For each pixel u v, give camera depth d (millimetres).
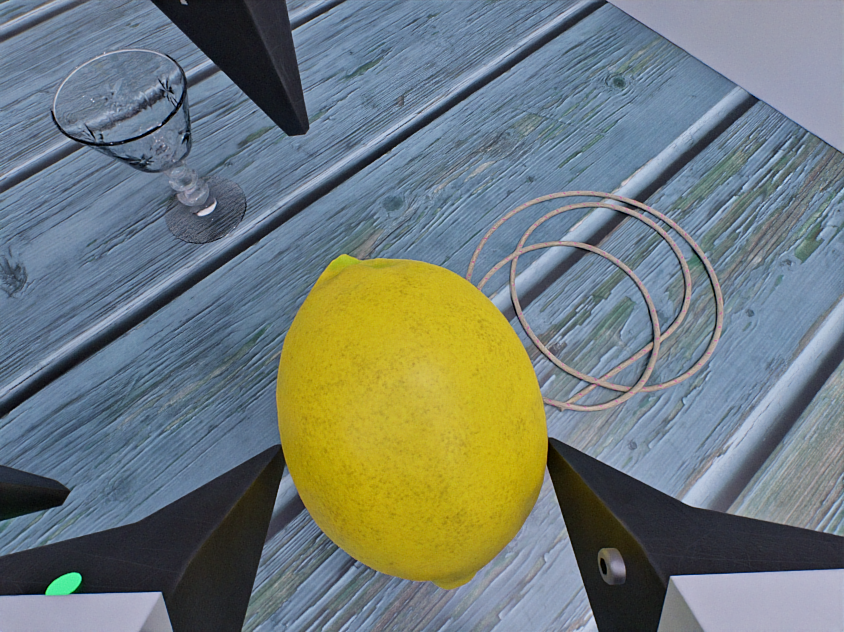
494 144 403
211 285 347
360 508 99
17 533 281
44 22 458
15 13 463
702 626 59
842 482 297
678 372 325
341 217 372
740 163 397
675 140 407
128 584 69
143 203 375
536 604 269
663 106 422
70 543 79
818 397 319
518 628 265
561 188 385
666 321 340
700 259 360
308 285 348
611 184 387
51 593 67
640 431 309
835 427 311
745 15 394
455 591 272
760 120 417
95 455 299
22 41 447
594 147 402
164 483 293
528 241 365
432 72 436
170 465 297
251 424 308
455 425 96
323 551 279
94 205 374
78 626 60
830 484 297
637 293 348
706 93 429
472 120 413
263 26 87
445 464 96
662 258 360
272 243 362
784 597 63
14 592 68
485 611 268
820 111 396
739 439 307
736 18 400
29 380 318
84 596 65
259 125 408
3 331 331
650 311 340
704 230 371
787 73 397
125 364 323
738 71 426
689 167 395
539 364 326
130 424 307
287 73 97
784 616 60
